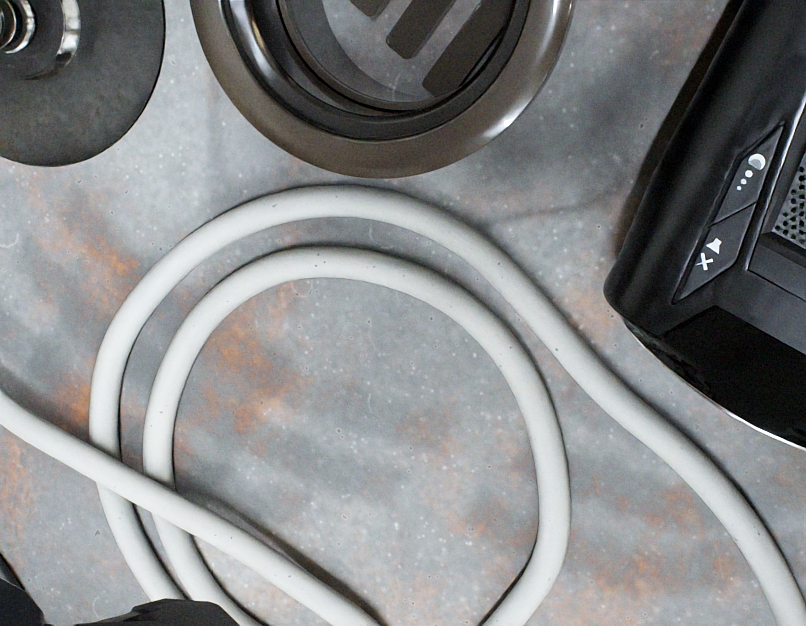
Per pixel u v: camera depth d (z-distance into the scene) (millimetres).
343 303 326
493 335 308
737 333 267
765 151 258
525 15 264
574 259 305
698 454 299
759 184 259
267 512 344
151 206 338
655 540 312
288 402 336
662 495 309
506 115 266
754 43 258
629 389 303
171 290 338
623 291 274
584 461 314
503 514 323
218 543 335
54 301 352
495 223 309
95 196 342
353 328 326
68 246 348
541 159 303
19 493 368
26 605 89
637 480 310
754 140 259
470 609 331
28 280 354
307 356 332
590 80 296
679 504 308
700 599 311
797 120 256
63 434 346
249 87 282
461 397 321
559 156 302
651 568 314
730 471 303
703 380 273
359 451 332
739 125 259
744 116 259
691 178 264
